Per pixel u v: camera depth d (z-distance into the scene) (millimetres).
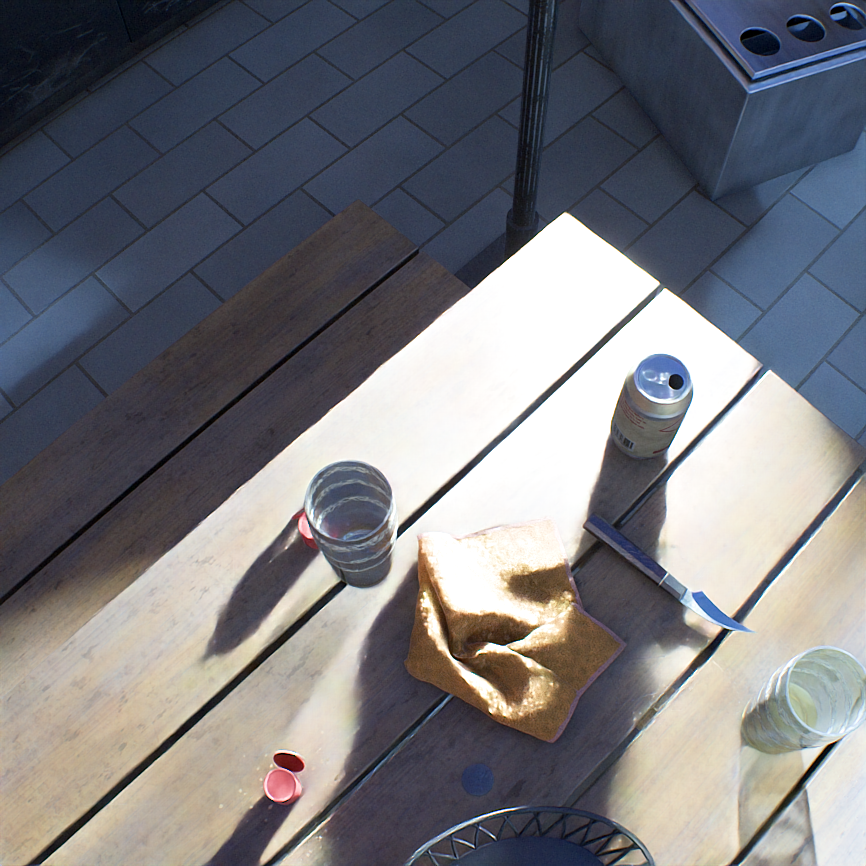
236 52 2280
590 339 1051
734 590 930
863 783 846
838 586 929
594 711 883
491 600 917
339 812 847
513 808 803
